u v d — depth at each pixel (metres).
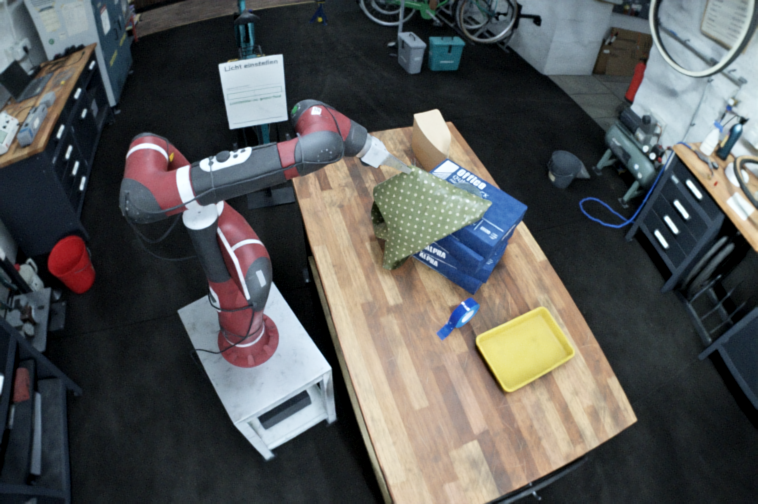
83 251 2.191
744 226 1.596
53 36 2.487
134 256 2.357
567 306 1.284
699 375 1.944
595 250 2.542
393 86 3.646
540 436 1.015
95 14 2.544
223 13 4.886
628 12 3.827
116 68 3.216
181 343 2.028
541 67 4.032
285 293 2.258
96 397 1.770
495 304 1.283
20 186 1.866
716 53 1.932
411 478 0.948
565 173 2.756
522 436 1.018
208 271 1.005
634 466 1.642
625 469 1.638
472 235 1.148
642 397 1.890
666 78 2.498
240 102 2.107
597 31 3.740
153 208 0.787
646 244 2.600
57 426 1.431
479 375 1.133
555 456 0.976
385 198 1.189
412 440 1.013
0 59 2.101
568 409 1.063
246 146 2.792
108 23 2.889
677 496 1.506
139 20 4.961
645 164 2.570
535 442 1.005
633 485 1.575
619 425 1.019
